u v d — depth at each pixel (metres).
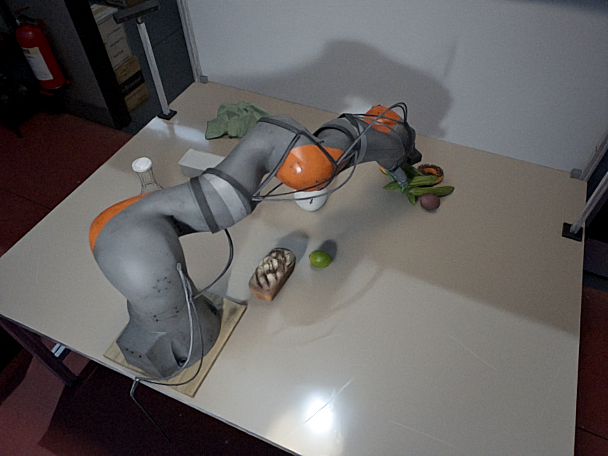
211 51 1.989
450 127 1.783
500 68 1.544
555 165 1.718
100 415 1.818
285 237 1.503
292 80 1.926
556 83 1.506
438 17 1.507
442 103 1.723
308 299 1.347
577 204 1.607
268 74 1.954
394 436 1.096
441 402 1.150
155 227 0.940
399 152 1.307
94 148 2.903
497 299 1.349
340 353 1.235
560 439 1.093
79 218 1.554
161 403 1.850
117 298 1.346
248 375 1.194
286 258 1.321
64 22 2.514
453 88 1.663
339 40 1.708
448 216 1.567
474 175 1.704
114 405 1.844
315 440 1.089
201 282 1.385
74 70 2.779
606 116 1.517
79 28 2.500
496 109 1.654
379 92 1.799
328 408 1.139
